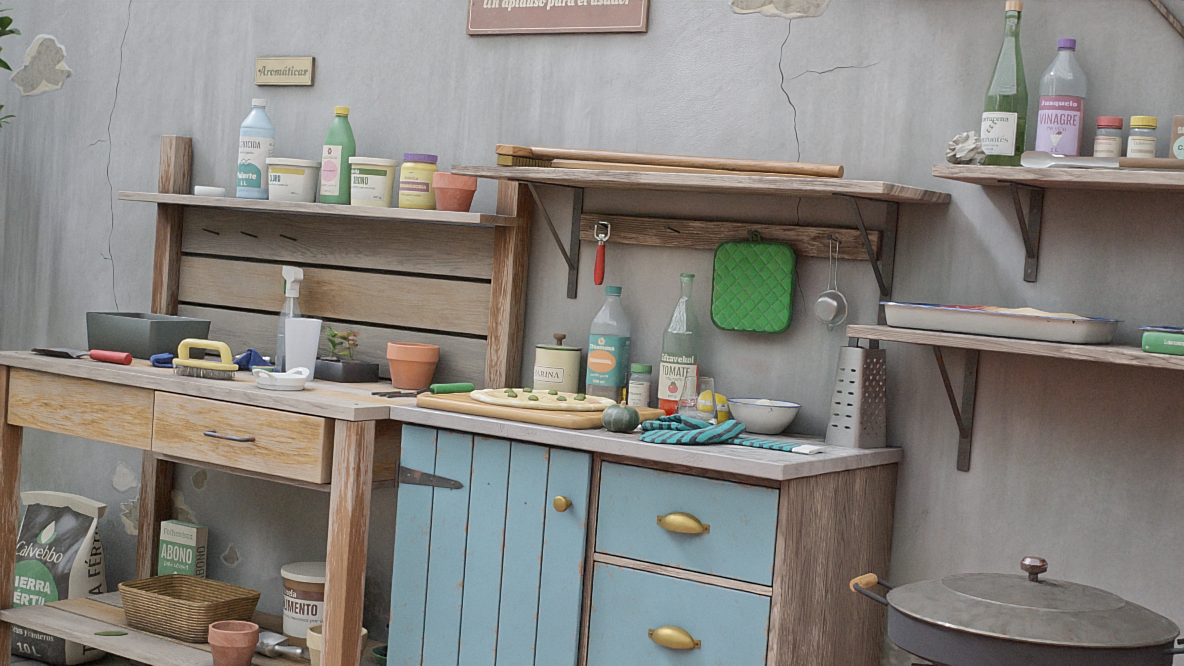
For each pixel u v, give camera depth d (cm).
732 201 349.1
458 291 387.3
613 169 347.1
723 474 297.1
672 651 303.3
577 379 364.2
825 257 336.8
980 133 318.0
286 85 423.0
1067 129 299.5
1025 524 313.2
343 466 337.6
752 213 346.3
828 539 304.1
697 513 300.2
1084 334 282.9
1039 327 284.7
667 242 355.9
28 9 482.1
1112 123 296.8
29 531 446.5
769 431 329.7
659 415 339.3
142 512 444.2
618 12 363.8
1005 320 288.0
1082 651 250.3
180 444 364.0
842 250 332.4
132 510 456.8
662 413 340.2
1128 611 263.7
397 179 401.9
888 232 328.1
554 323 375.4
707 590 299.0
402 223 397.1
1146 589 300.4
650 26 360.5
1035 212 311.2
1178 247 297.1
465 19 389.8
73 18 470.7
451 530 330.1
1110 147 296.9
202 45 440.6
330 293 410.5
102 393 381.5
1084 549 306.9
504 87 383.3
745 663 294.6
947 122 321.8
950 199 320.9
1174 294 297.5
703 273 353.1
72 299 471.3
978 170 295.0
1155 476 299.5
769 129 344.0
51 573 435.9
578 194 370.8
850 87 333.5
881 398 322.5
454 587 329.8
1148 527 300.2
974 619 256.7
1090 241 306.1
